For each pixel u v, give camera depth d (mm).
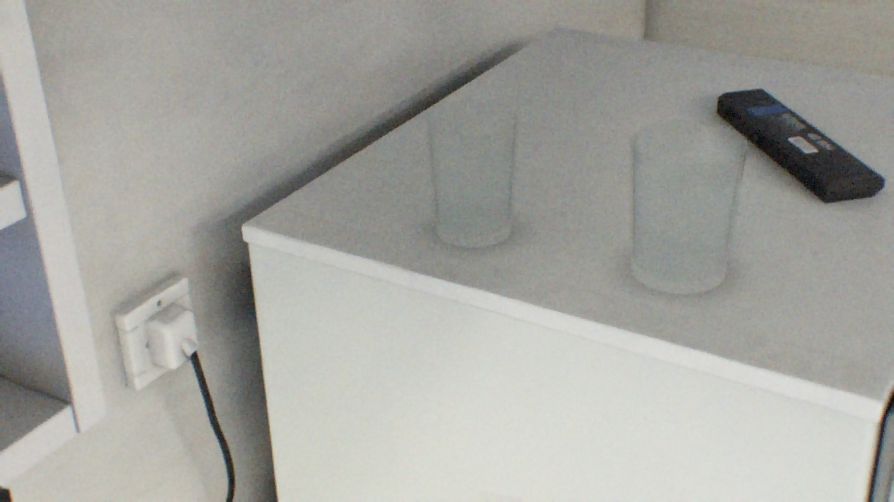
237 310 1109
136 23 917
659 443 852
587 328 839
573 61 1298
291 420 1056
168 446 1070
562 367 868
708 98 1194
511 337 881
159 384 1039
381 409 989
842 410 763
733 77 1243
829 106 1167
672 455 851
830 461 785
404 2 1231
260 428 1187
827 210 975
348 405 1008
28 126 415
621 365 840
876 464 795
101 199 928
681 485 859
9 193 419
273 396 1054
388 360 959
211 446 1125
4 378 484
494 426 930
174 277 1013
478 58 1394
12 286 453
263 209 1107
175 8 949
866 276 882
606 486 896
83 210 915
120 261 962
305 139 1138
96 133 908
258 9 1036
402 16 1234
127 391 1006
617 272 895
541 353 873
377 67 1216
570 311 848
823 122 1133
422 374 946
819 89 1207
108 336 971
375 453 1016
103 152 919
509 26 1442
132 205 959
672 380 823
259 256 985
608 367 846
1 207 418
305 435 1055
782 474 809
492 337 891
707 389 811
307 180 1157
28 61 409
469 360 913
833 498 797
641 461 868
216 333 1091
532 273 896
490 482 959
